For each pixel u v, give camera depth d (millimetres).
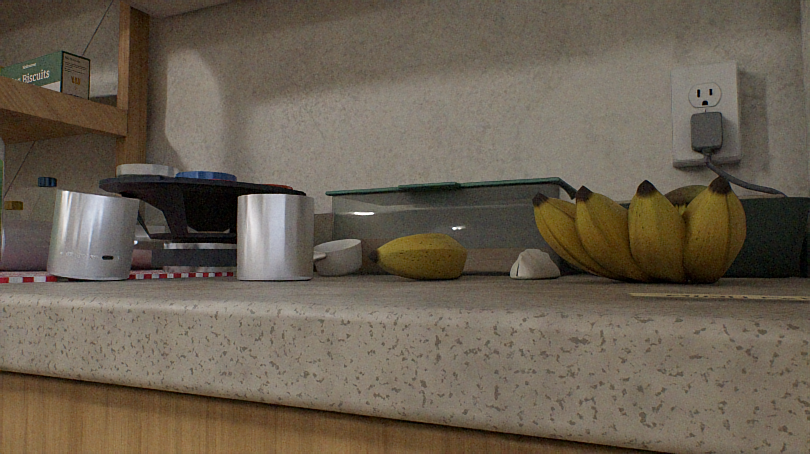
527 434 177
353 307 204
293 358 211
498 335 179
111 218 457
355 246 611
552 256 680
